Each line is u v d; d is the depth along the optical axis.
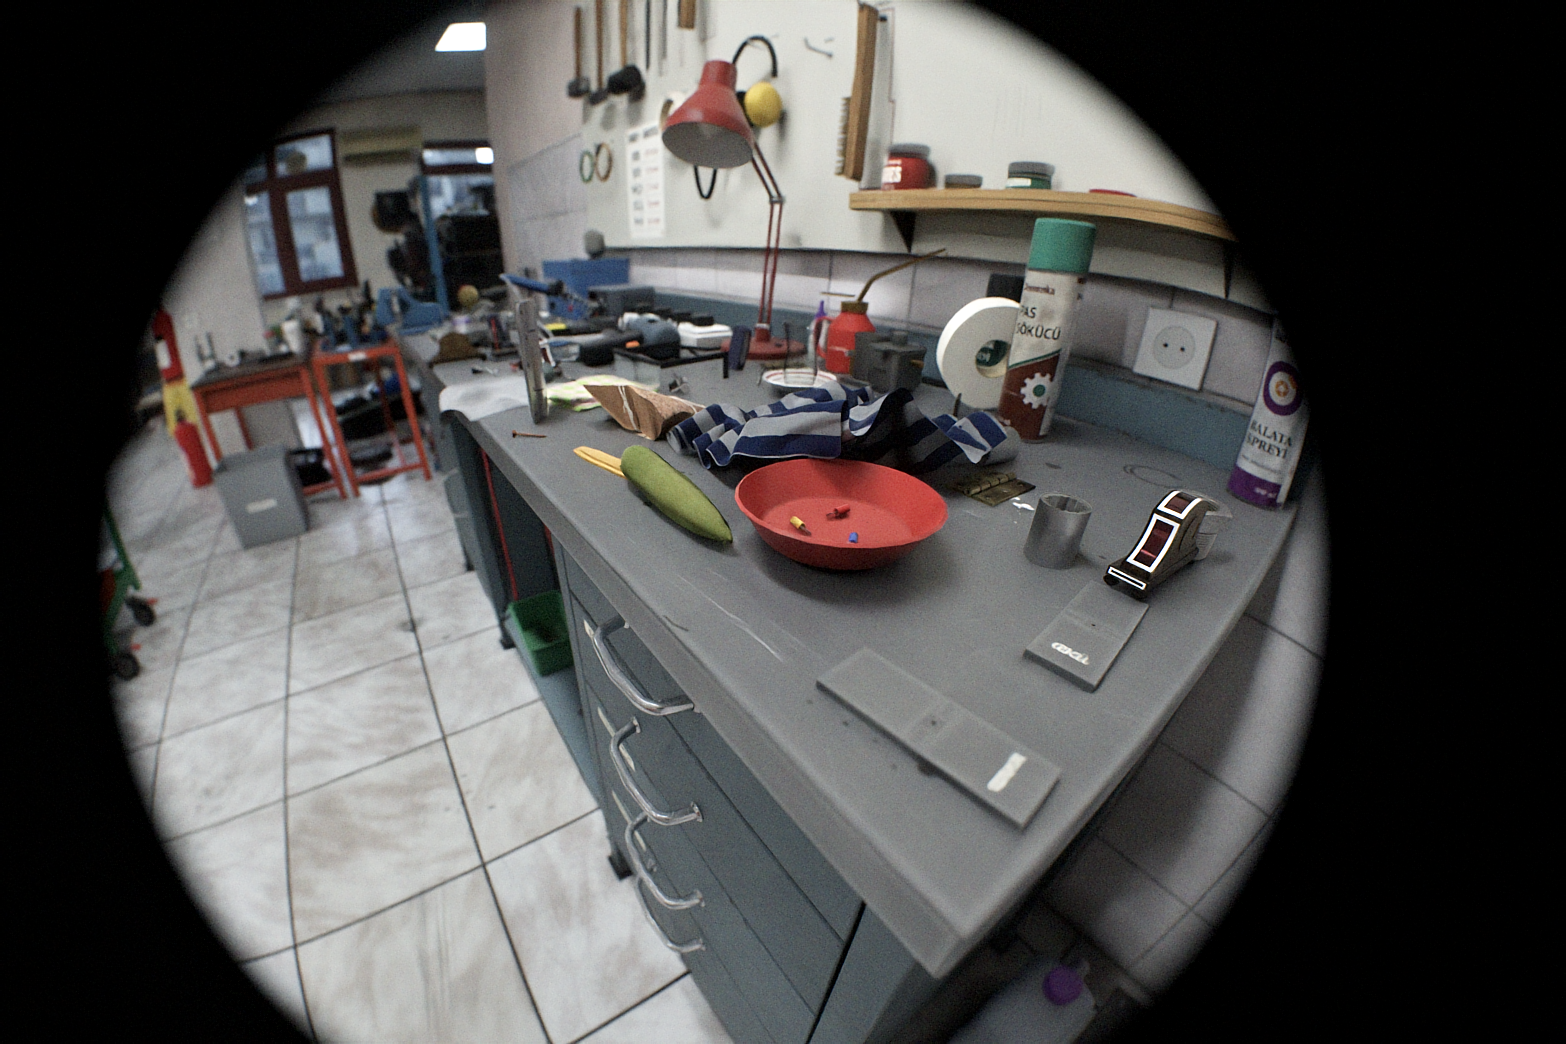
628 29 1.209
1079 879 0.892
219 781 1.173
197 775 1.178
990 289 0.655
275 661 1.566
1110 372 0.651
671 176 1.265
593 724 0.804
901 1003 0.344
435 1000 0.829
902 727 0.243
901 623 0.319
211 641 1.636
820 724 0.253
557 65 1.648
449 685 1.503
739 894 0.472
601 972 0.890
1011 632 0.310
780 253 1.091
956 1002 0.833
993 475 0.510
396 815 1.143
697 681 0.301
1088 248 0.497
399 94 4.365
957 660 0.290
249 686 1.466
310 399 2.317
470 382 0.865
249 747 1.274
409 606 1.830
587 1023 0.817
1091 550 0.394
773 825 0.366
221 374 2.079
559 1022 0.816
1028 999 0.617
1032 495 0.479
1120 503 0.469
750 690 0.272
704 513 0.388
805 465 0.434
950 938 0.175
